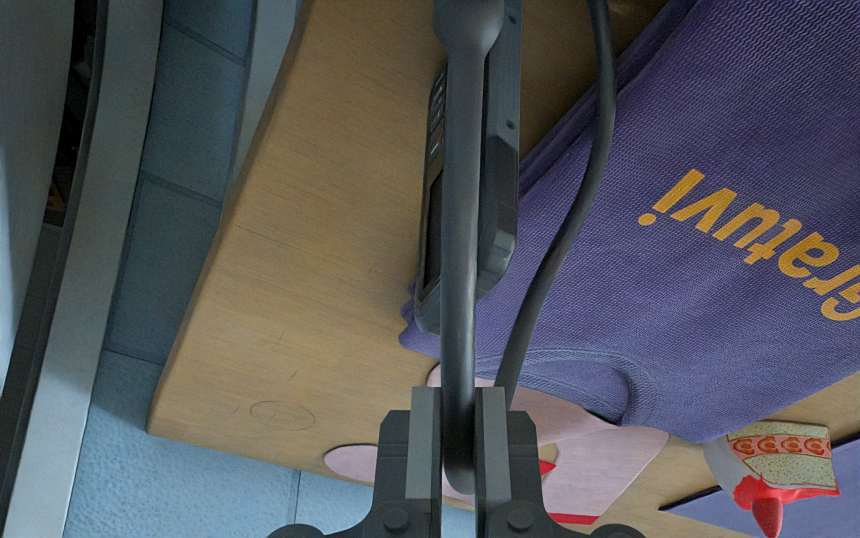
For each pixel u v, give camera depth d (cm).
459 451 16.8
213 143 81.4
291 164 37.8
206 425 67.9
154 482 69.7
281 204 40.5
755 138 31.2
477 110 14.5
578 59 31.6
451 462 17.1
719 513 84.8
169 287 74.9
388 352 54.8
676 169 32.8
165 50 81.0
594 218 35.6
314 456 73.9
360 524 14.3
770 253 38.8
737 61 27.5
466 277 14.6
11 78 45.5
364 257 44.6
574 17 29.9
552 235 36.7
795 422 63.2
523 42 31.0
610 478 76.3
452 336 15.0
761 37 26.6
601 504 83.8
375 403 62.6
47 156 63.7
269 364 57.0
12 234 51.7
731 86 28.6
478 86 14.6
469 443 16.8
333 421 66.2
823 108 29.9
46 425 64.8
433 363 56.0
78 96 107.6
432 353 48.8
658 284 40.4
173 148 78.7
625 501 83.3
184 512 70.6
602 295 41.6
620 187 33.8
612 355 48.0
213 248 47.0
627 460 71.7
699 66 27.5
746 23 26.0
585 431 59.8
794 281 40.2
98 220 71.4
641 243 37.5
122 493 68.0
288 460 75.2
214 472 73.0
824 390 58.0
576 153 31.7
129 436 69.5
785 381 49.9
